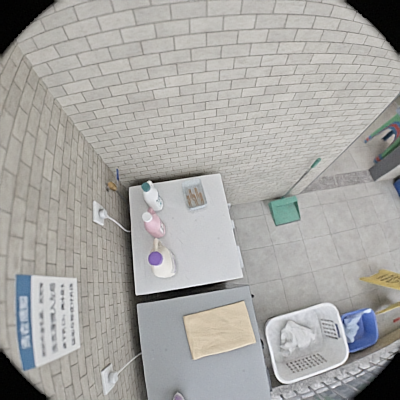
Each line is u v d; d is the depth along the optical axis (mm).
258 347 960
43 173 576
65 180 692
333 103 928
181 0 476
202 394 891
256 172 1497
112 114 797
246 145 1157
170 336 982
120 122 845
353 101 927
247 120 965
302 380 1378
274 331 1713
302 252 1939
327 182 2179
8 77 443
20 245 449
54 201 614
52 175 620
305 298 1801
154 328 994
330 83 810
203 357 949
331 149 1349
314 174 1709
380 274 1768
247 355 948
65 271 609
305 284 1842
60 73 593
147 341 974
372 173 2182
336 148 1346
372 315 1608
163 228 1103
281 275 1873
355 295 1794
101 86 673
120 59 599
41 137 583
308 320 1734
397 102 2565
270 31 585
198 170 1329
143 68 643
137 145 1002
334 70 747
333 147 1327
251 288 1840
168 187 1246
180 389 899
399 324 1674
